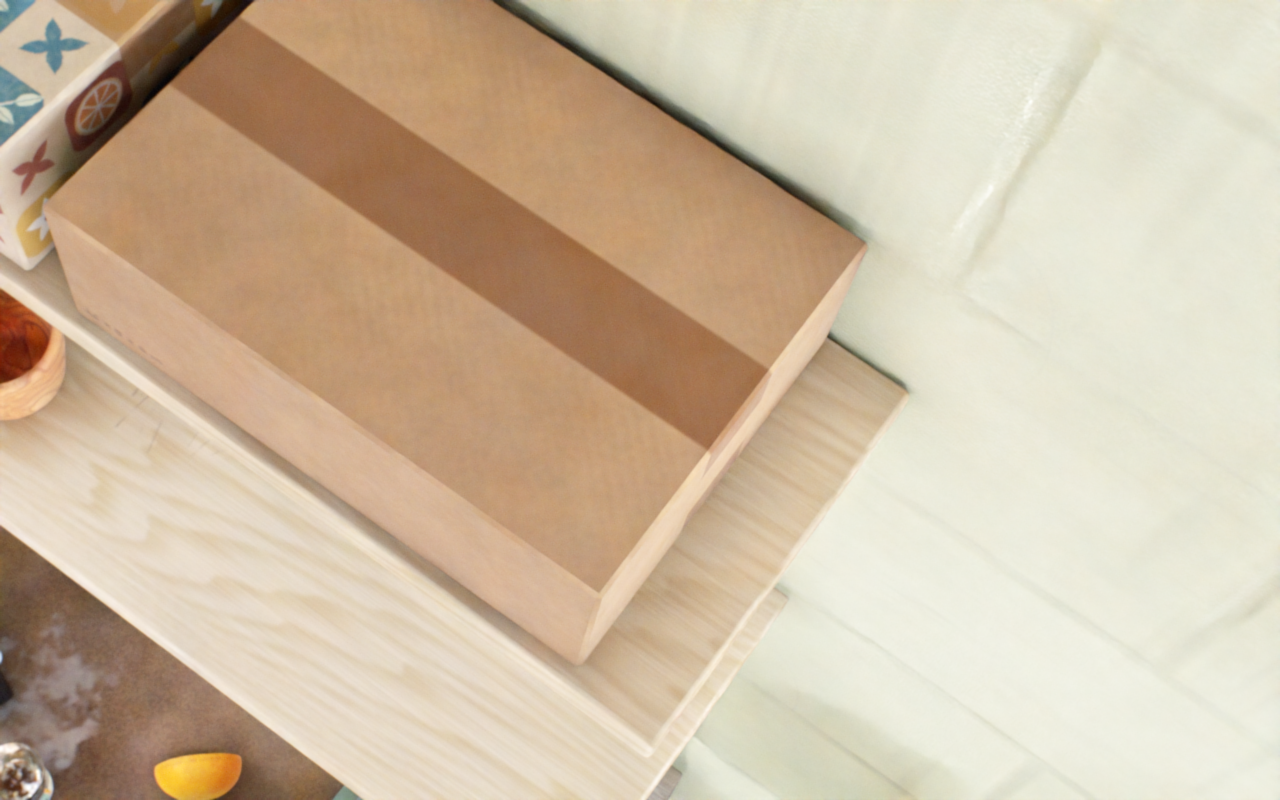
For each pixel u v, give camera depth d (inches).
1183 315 29.79
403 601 46.53
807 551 45.40
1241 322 29.06
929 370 35.70
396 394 30.82
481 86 33.58
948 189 31.04
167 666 67.45
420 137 32.98
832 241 33.02
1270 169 26.18
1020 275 31.63
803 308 32.38
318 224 32.01
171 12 34.03
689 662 33.53
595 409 31.11
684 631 33.77
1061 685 42.50
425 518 31.91
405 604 46.50
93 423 47.62
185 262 31.42
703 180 33.26
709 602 34.06
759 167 33.98
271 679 45.32
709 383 31.55
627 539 30.19
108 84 33.64
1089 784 45.68
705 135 34.26
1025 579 39.71
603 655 33.41
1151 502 34.47
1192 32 25.13
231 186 32.14
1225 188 27.02
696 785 66.24
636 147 33.40
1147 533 35.37
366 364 30.99
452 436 30.61
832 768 56.16
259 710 44.98
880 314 35.25
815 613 48.00
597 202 32.82
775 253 32.78
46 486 46.77
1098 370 32.34
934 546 41.11
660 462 30.83
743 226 32.95
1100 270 30.21
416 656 45.97
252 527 46.91
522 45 34.06
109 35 33.17
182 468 47.37
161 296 31.34
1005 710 45.39
